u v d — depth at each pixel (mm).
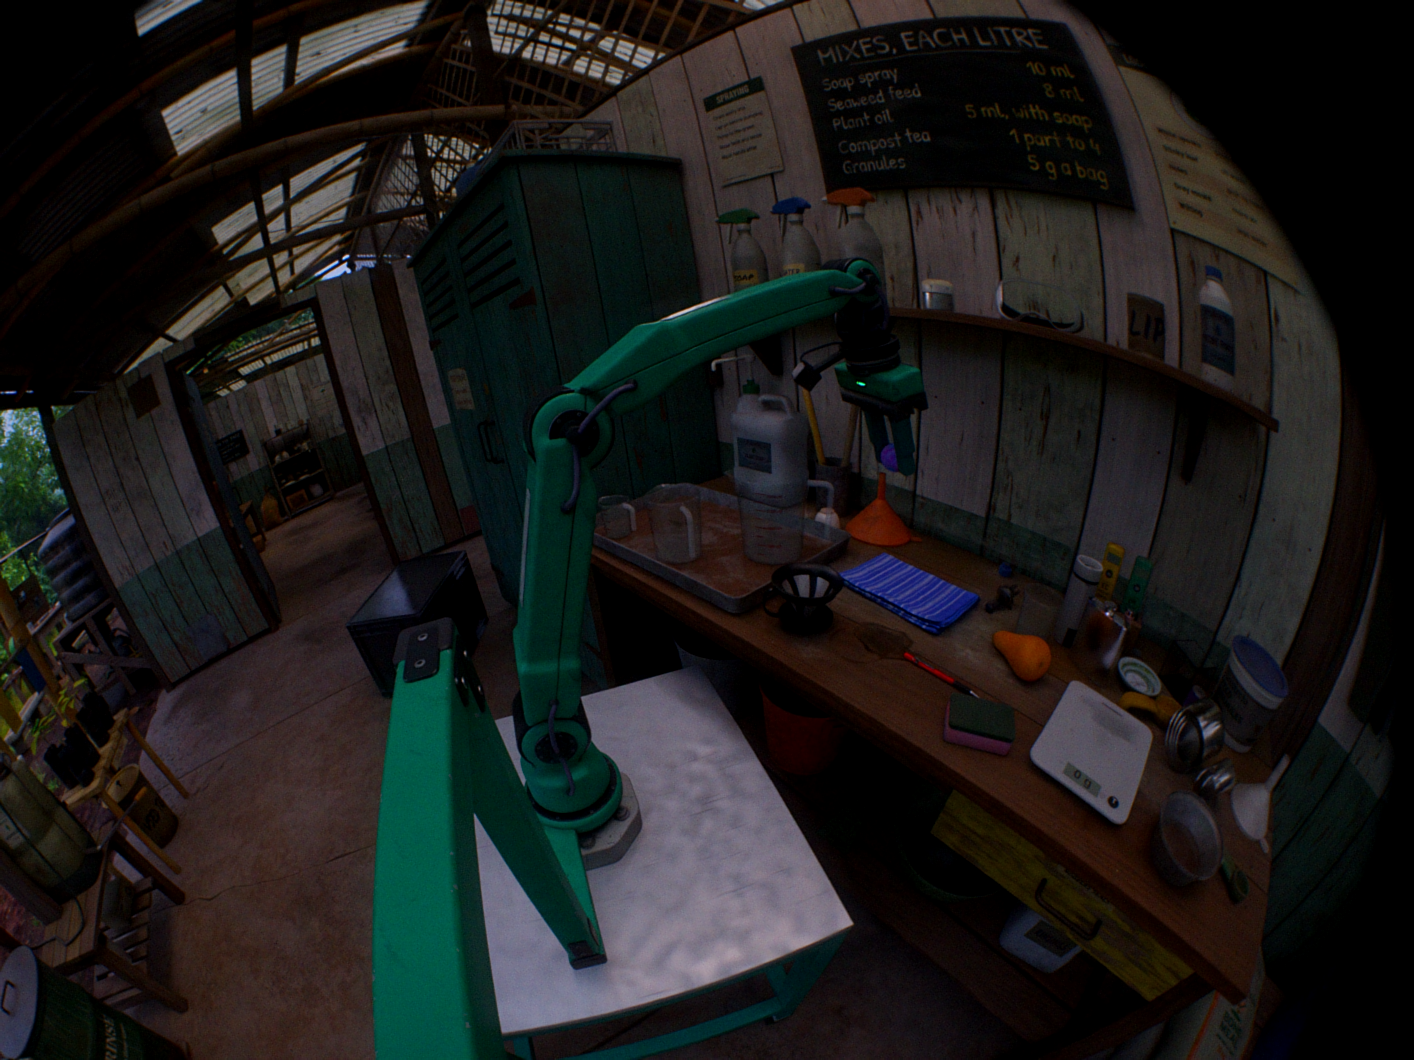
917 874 803
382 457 3009
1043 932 596
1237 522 299
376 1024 94
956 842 548
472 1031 94
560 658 497
